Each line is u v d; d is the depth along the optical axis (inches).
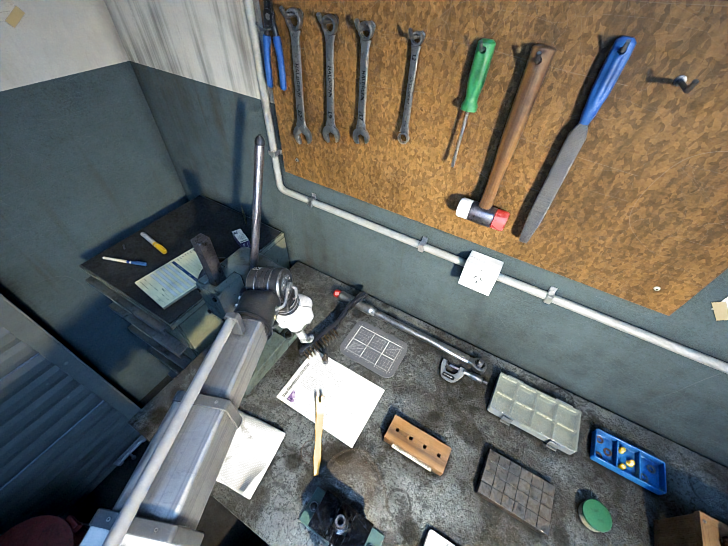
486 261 30.22
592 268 24.81
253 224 25.26
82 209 41.84
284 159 34.59
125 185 45.19
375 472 29.82
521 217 25.18
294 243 46.33
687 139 17.66
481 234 27.94
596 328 29.65
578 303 29.00
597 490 29.56
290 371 36.15
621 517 28.25
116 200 44.94
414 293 39.67
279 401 33.85
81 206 41.61
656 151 18.63
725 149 17.15
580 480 30.05
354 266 42.47
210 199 50.72
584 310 28.31
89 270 38.98
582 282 25.93
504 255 29.83
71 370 45.43
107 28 36.95
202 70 34.74
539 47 17.47
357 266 42.15
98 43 36.78
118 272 38.79
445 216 28.68
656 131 18.10
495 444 31.86
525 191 23.79
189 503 15.25
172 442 15.27
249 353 20.52
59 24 33.54
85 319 47.67
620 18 16.18
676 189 19.24
